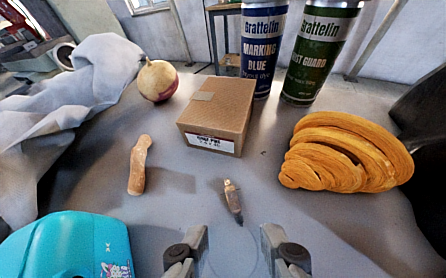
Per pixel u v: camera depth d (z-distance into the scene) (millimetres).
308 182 130
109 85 225
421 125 139
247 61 207
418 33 1021
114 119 276
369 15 1105
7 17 2578
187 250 59
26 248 64
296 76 197
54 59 630
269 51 186
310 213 132
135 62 274
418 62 1166
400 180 102
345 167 114
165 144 214
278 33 170
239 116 155
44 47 599
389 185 105
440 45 1002
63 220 81
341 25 131
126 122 263
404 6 947
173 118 252
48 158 167
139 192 157
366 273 96
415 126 145
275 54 193
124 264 104
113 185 179
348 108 216
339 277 98
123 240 118
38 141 151
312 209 134
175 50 2298
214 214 143
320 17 134
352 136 115
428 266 89
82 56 230
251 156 182
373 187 115
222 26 1740
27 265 59
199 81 329
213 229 135
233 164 178
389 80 1416
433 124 127
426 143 127
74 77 224
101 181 185
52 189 186
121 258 105
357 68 1380
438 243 92
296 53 181
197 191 161
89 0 878
